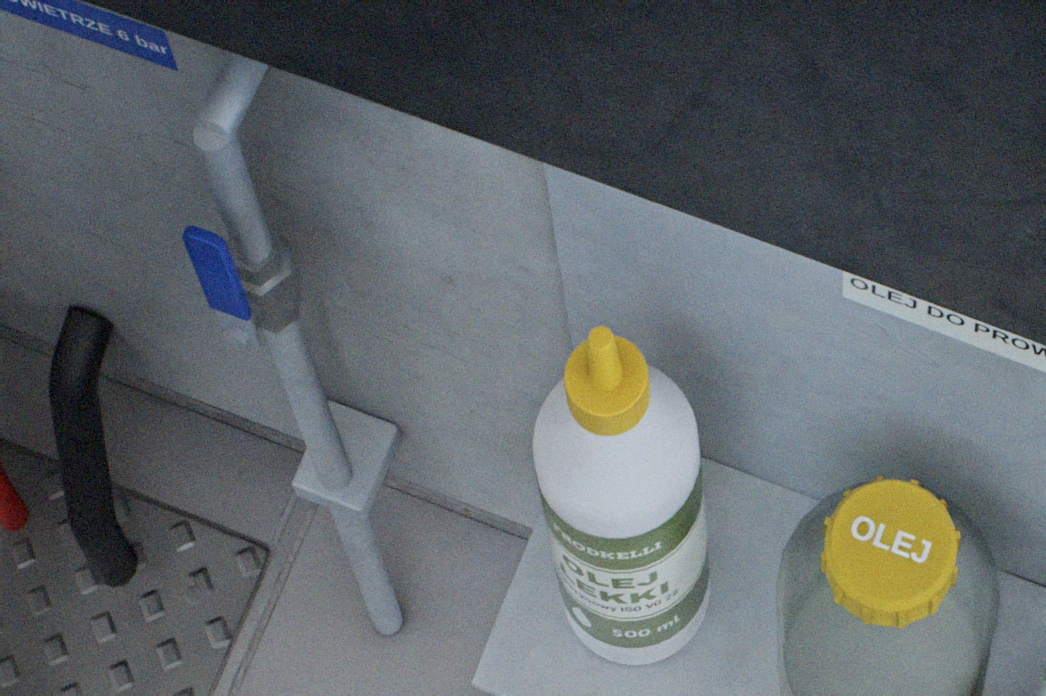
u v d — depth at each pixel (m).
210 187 1.134
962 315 1.072
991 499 1.213
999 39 0.858
